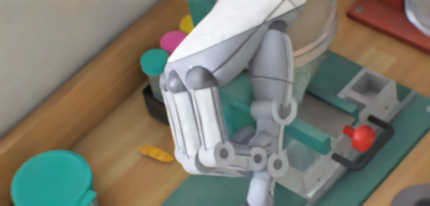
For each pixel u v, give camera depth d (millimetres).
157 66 1364
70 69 1401
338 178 1314
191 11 1201
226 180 1343
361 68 1429
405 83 1410
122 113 1457
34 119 1364
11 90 1337
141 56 1461
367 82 1382
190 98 741
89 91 1411
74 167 1304
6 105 1341
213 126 725
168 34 1399
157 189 1362
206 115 725
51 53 1362
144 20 1450
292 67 750
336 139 1302
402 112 1368
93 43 1413
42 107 1375
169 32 1401
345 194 1300
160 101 1398
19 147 1355
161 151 1389
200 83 721
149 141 1416
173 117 766
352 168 1286
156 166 1387
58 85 1396
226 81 733
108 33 1427
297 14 766
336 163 1319
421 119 1356
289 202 1306
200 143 743
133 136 1427
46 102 1380
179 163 1384
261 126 755
